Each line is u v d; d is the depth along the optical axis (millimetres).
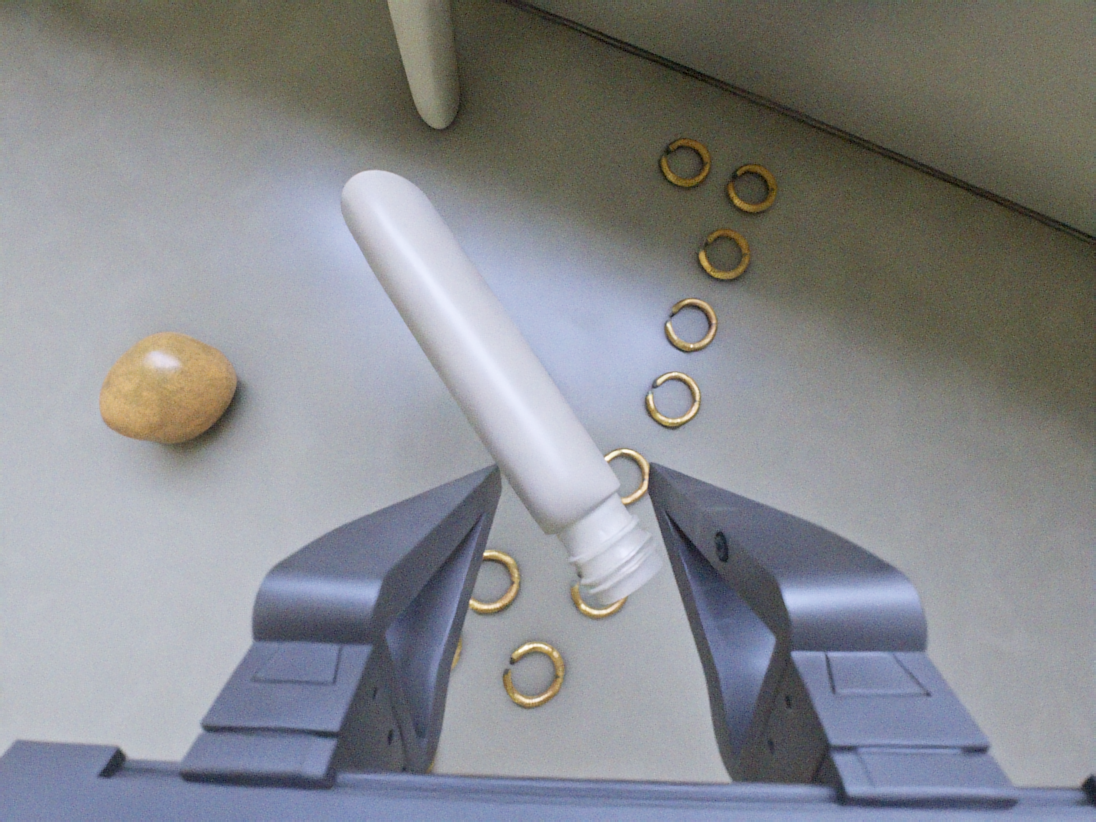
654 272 254
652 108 266
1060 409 264
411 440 232
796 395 251
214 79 247
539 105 261
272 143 245
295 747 58
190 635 213
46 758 58
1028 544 252
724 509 98
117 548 215
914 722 57
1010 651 243
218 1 253
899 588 67
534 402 119
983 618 244
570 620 227
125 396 179
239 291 234
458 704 218
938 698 60
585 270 250
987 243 273
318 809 53
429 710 95
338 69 254
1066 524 255
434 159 251
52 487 216
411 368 236
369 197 123
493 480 137
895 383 257
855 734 56
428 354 126
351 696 63
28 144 235
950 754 54
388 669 75
